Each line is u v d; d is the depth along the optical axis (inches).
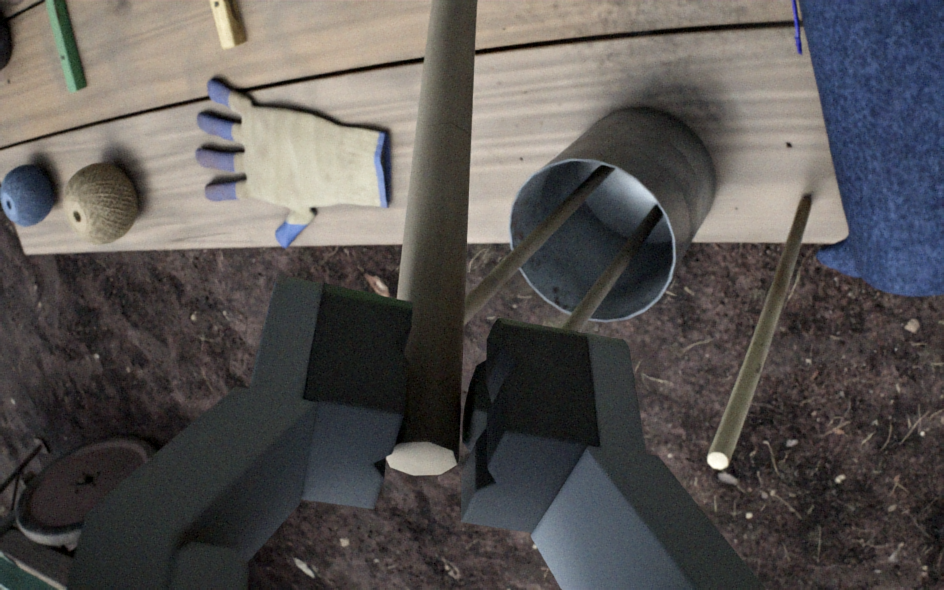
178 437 2.64
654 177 18.12
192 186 30.47
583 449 3.17
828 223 20.48
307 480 3.32
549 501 3.43
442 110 5.05
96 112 31.21
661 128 20.15
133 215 31.61
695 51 20.02
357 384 3.05
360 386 3.05
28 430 123.84
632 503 2.96
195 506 2.46
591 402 3.30
